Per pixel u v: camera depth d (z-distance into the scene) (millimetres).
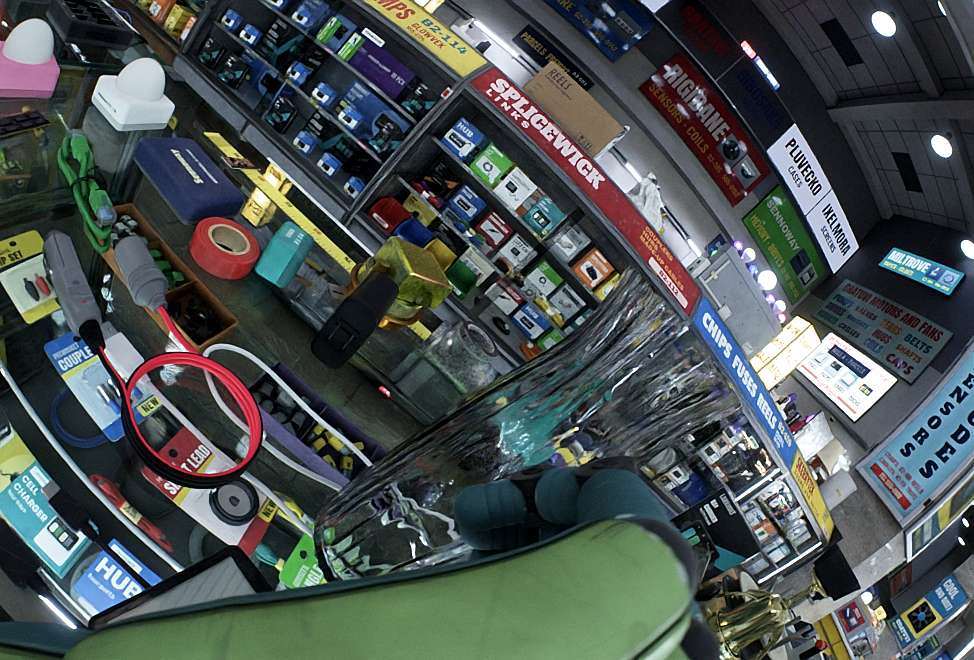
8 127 126
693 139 7254
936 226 5109
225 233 270
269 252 277
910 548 1558
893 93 4158
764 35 5915
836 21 4157
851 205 7092
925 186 4862
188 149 271
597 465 77
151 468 129
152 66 231
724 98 6730
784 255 7921
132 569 99
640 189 1528
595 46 6790
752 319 1602
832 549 311
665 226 8203
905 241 5931
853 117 5558
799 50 5647
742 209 7745
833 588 282
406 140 1316
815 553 2024
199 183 258
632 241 1393
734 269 1524
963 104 2439
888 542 1596
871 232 7157
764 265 8175
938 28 2080
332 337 273
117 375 133
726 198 7713
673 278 1458
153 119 265
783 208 7478
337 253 410
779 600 335
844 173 6818
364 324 265
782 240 7787
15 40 105
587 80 7089
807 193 7138
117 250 169
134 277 169
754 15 5752
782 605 327
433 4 1278
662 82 6849
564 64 7005
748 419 1618
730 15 5897
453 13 6791
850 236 7289
